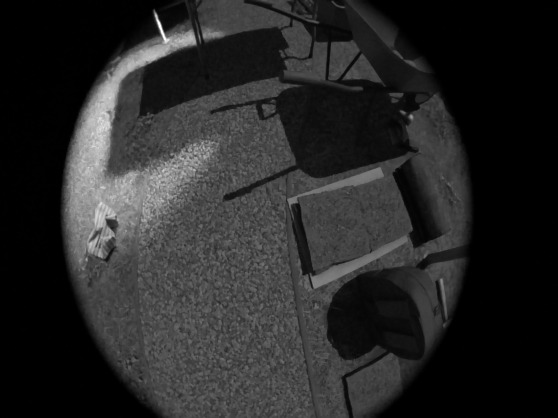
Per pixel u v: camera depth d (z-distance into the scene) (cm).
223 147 104.5
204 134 106.2
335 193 89.3
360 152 103.8
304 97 113.8
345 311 83.1
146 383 71.3
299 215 89.9
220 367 77.0
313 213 86.9
